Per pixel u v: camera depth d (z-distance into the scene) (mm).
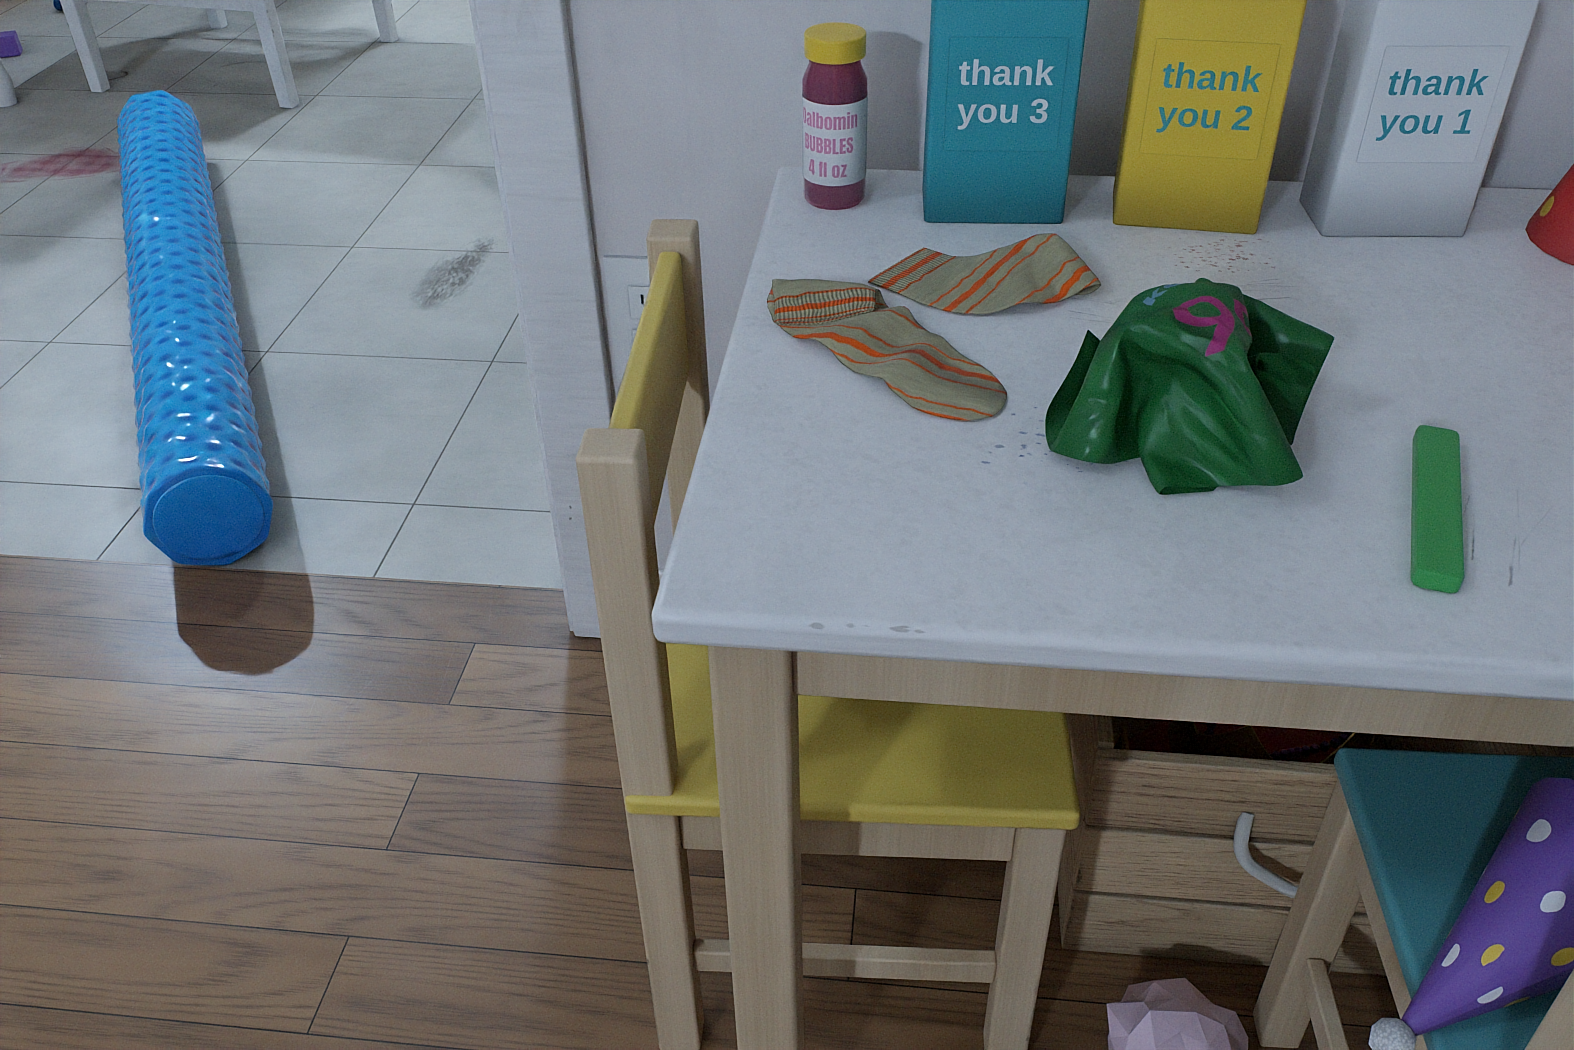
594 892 1049
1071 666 555
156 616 1319
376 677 1245
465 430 1573
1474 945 637
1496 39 753
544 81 941
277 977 993
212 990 985
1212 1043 867
